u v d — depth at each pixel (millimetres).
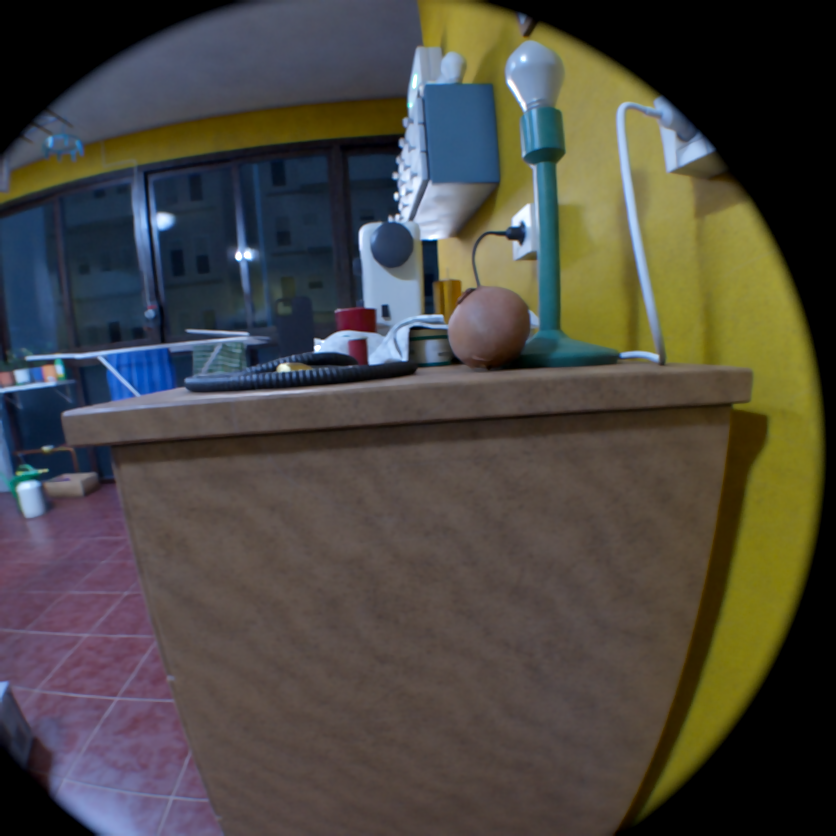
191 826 620
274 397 273
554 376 270
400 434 289
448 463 294
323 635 327
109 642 1149
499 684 340
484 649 331
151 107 2157
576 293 611
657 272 423
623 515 303
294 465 294
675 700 416
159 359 2268
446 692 341
